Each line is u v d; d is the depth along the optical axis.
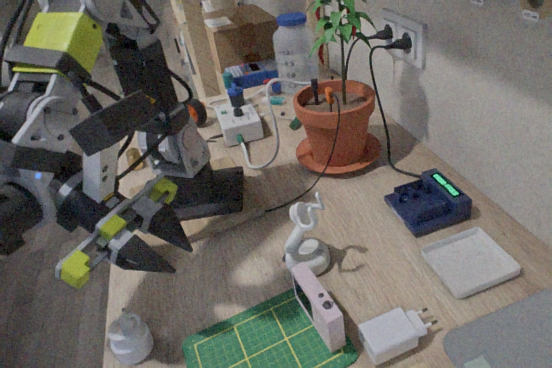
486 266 0.580
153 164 0.698
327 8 1.190
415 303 0.543
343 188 0.763
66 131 0.455
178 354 0.512
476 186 0.736
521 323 0.485
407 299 0.549
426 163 0.806
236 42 1.381
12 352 1.579
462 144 0.743
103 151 0.437
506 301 0.533
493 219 0.660
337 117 0.729
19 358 1.555
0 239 0.417
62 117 0.449
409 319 0.500
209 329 0.534
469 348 0.466
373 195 0.738
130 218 0.491
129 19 0.530
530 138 0.586
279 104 1.085
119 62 0.593
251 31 1.383
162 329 0.544
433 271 0.584
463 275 0.571
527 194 0.620
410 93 0.870
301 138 0.932
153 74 0.578
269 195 0.766
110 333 0.494
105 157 0.446
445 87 0.747
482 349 0.463
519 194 0.637
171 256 0.656
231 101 0.981
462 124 0.727
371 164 0.821
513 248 0.606
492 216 0.666
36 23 0.485
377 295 0.558
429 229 0.643
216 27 1.383
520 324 0.484
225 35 1.357
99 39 0.496
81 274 0.424
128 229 0.493
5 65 3.953
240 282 0.599
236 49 1.391
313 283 0.510
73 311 1.717
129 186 0.832
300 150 0.860
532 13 0.448
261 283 0.594
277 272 0.608
